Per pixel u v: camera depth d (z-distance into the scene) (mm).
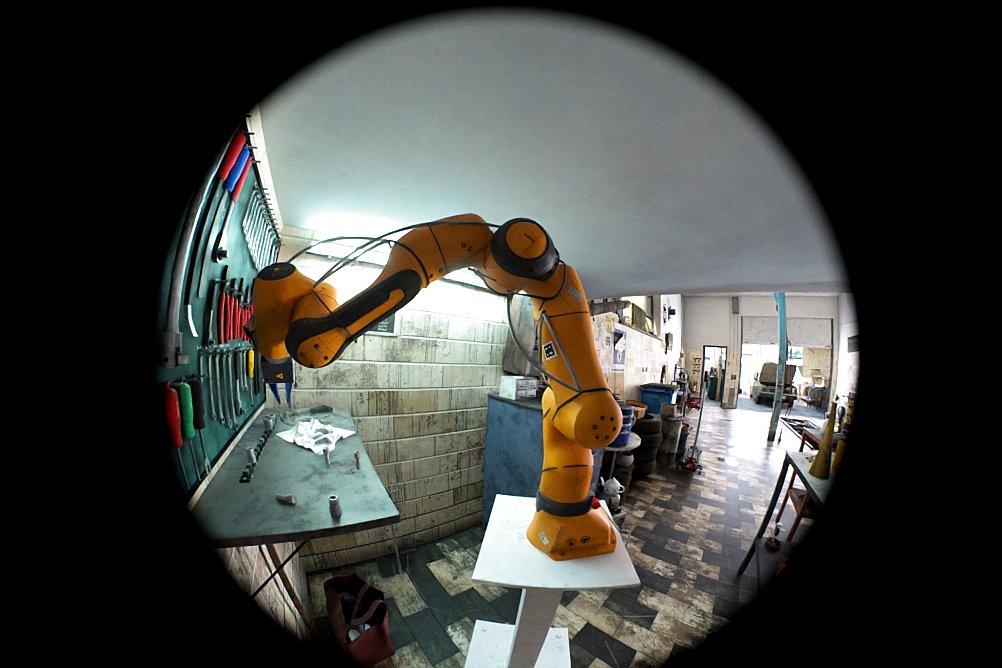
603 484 1601
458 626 712
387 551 1127
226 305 331
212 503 204
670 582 880
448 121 385
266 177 401
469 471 1541
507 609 844
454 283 1397
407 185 634
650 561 1102
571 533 423
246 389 490
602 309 2257
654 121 309
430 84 279
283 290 288
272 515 256
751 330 5454
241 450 400
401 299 369
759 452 2458
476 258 425
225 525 182
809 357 6197
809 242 432
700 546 1110
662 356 4865
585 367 416
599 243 984
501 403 1442
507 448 1385
